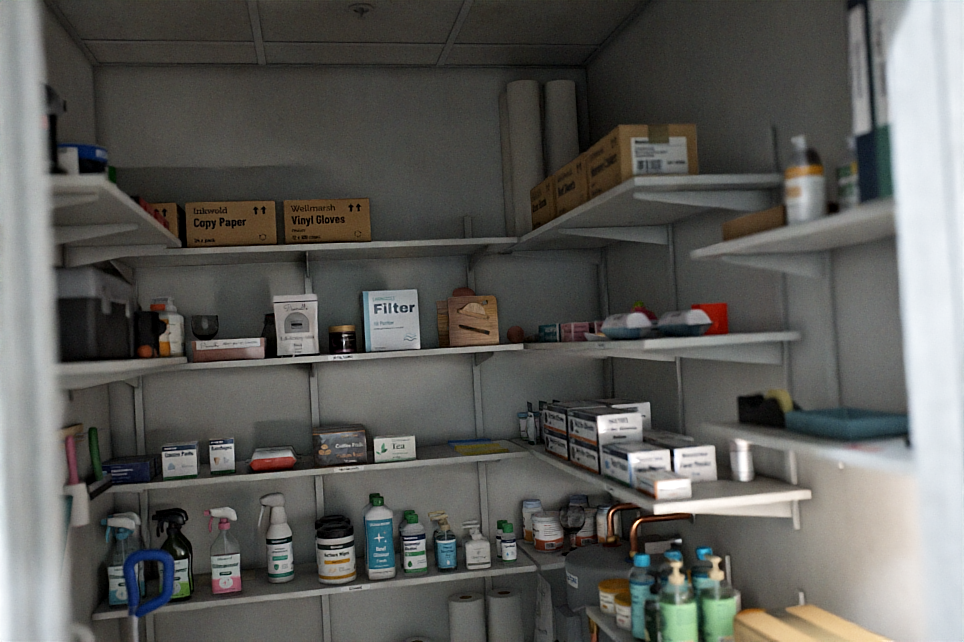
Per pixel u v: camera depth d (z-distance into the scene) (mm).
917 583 1597
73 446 2193
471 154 3180
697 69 2361
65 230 2069
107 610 2570
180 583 2617
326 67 3088
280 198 3043
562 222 2384
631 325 1998
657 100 2634
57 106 1802
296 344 2704
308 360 2683
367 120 3110
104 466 2584
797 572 1998
